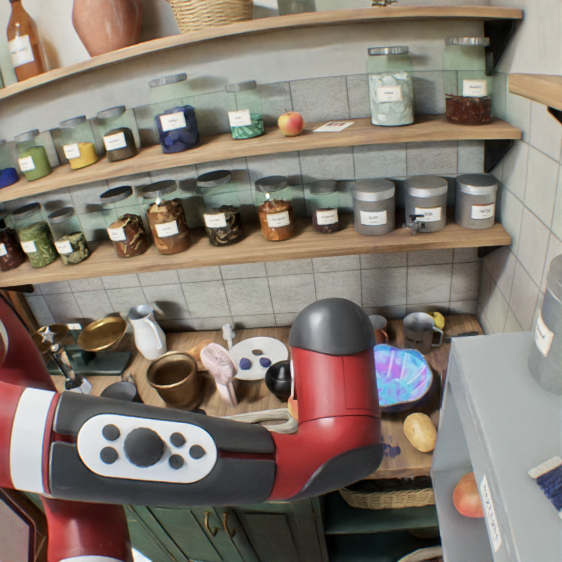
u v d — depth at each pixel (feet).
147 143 3.817
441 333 3.930
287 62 3.342
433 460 2.447
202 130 3.725
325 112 3.564
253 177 3.951
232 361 3.509
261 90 3.493
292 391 1.521
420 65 3.253
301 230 3.852
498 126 2.900
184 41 2.644
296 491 1.155
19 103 3.602
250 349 4.492
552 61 2.156
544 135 2.494
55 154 3.907
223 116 3.643
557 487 1.151
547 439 1.367
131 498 0.981
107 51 2.819
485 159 3.602
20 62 2.914
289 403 2.375
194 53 3.334
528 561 1.007
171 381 4.014
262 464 1.090
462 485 2.152
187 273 4.595
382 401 3.607
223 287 4.661
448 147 3.630
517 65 2.672
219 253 3.676
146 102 3.595
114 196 3.556
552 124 2.351
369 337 1.422
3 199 3.406
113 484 0.946
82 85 3.508
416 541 4.678
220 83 3.476
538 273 2.878
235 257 3.587
